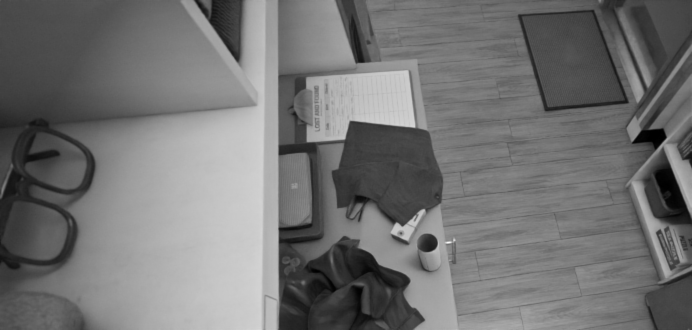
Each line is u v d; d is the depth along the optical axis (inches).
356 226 27.26
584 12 86.58
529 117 76.09
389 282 24.85
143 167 10.77
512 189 70.13
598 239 67.68
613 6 87.12
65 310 7.99
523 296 63.32
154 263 9.86
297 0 25.79
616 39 84.36
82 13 8.34
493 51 81.33
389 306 23.25
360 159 29.05
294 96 30.79
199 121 11.39
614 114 77.44
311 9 26.54
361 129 29.83
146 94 10.62
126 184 10.57
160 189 10.57
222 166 10.93
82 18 8.44
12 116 10.59
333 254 23.55
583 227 68.32
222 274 9.87
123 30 8.83
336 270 23.75
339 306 21.61
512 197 69.56
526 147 73.46
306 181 26.92
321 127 29.73
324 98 30.69
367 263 24.44
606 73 80.72
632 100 78.96
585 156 73.54
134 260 9.86
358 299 23.65
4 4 7.92
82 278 9.63
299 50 29.47
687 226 62.68
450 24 83.27
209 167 10.89
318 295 23.69
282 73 31.25
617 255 66.84
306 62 30.62
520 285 63.94
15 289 9.44
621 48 83.47
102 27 8.69
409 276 26.23
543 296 63.52
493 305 62.50
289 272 22.63
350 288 21.35
